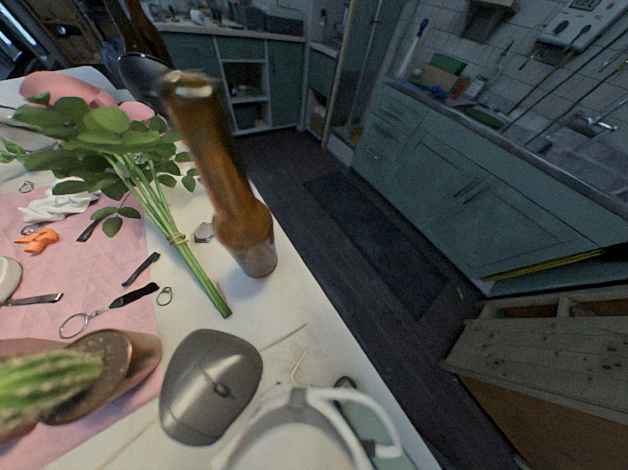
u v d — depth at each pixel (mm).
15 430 123
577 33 704
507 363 669
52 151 166
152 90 337
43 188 267
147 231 255
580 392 457
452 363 854
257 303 224
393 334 1007
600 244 646
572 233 699
